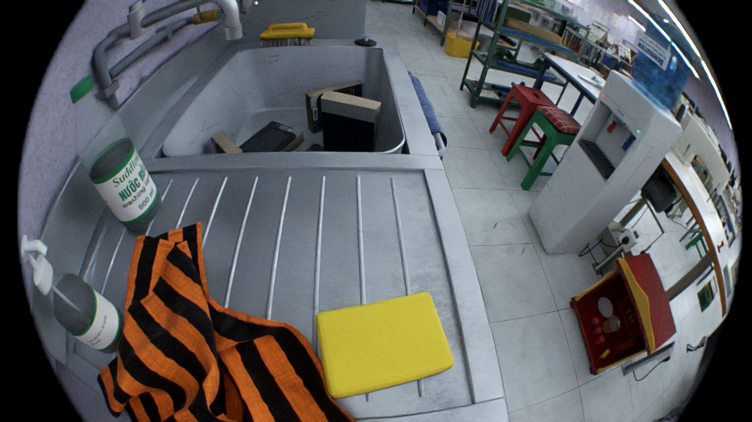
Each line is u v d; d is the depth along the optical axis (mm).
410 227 320
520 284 1230
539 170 1546
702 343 696
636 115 719
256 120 756
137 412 140
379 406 198
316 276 267
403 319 214
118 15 230
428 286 274
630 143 834
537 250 1369
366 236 306
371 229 312
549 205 1310
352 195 342
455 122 2080
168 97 415
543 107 1442
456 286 270
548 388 906
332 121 527
